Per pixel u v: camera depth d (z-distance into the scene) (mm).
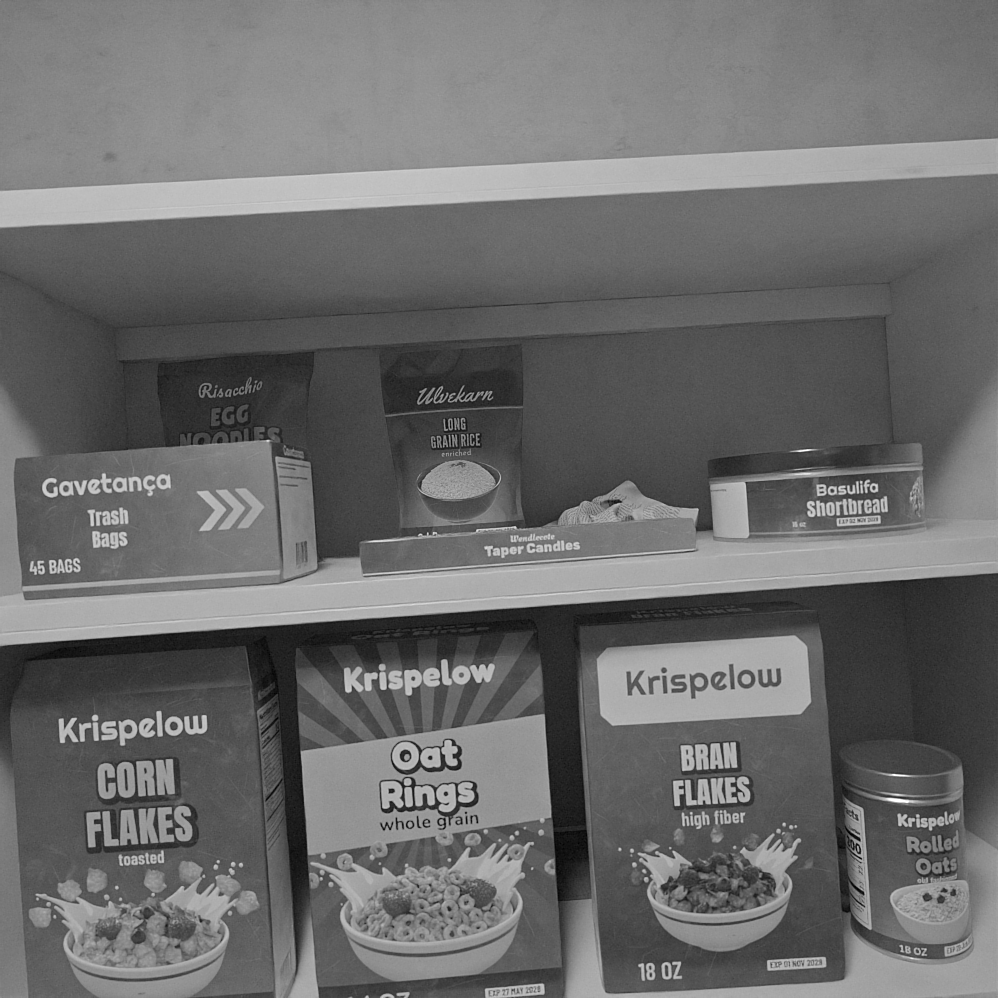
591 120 939
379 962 599
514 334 915
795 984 609
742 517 697
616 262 777
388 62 931
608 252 743
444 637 603
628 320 920
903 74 953
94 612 565
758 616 610
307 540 662
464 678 602
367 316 909
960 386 812
